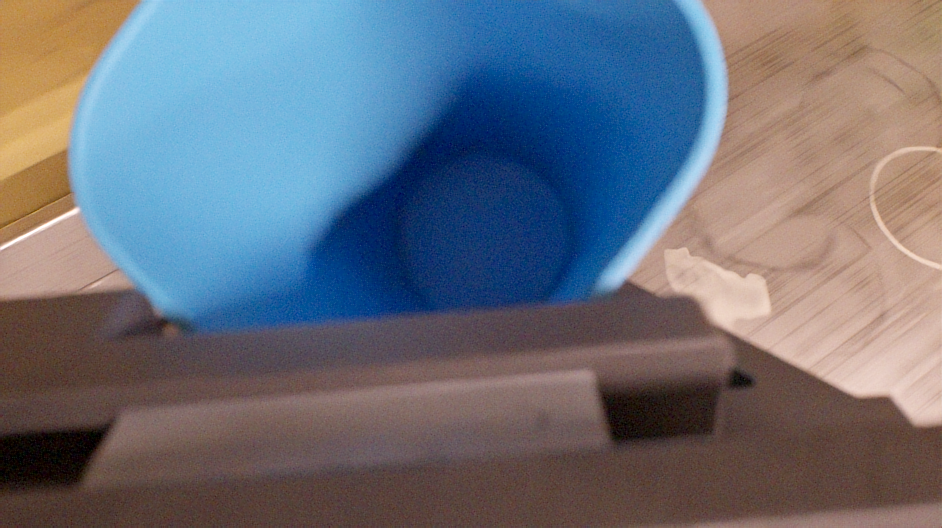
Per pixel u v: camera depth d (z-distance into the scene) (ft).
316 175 0.402
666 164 0.240
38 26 0.938
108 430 0.191
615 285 0.204
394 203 0.527
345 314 0.354
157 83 0.262
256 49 0.296
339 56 0.347
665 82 0.244
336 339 0.180
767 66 1.437
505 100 0.431
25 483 0.187
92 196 0.237
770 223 1.297
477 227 0.537
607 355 0.168
